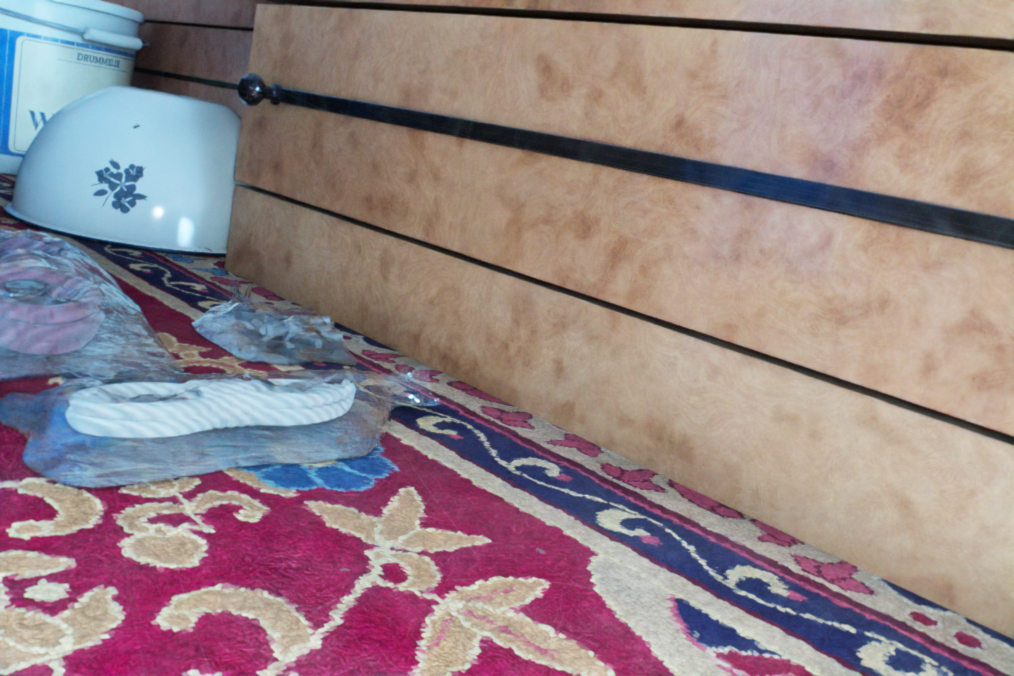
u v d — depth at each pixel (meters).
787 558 0.420
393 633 0.296
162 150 0.867
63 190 0.854
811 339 0.437
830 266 0.430
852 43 0.419
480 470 0.458
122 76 1.289
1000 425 0.378
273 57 0.769
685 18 0.484
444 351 0.629
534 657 0.298
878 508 0.419
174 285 0.736
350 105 0.687
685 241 0.486
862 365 0.420
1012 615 0.378
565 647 0.308
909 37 0.412
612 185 0.520
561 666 0.296
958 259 0.388
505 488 0.441
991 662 0.353
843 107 0.423
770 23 0.449
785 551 0.428
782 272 0.447
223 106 0.963
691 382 0.489
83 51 1.210
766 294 0.453
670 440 0.499
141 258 0.818
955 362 0.390
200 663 0.260
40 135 0.898
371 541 0.358
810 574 0.407
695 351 0.487
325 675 0.266
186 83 1.299
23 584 0.281
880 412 0.417
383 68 0.664
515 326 0.580
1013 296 0.373
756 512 0.463
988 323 0.380
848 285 0.424
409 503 0.401
